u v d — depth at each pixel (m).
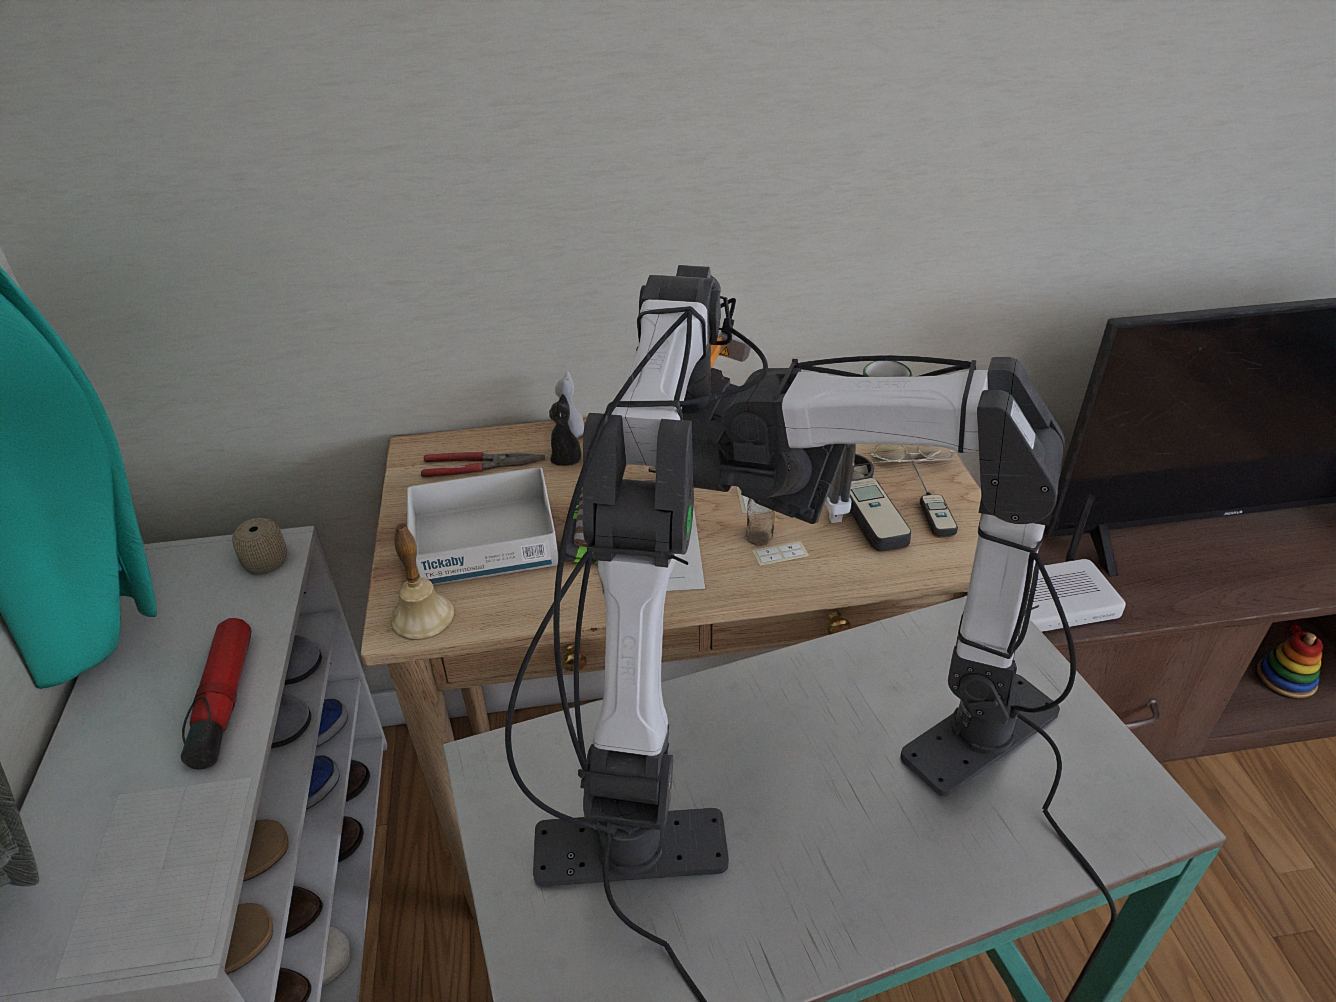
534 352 1.553
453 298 1.472
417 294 1.459
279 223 1.360
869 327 1.618
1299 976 1.599
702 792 1.033
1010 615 0.935
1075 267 1.604
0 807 0.976
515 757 1.074
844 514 1.405
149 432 1.538
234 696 1.304
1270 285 1.688
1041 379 1.743
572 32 1.261
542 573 1.319
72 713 1.319
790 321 1.588
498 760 1.071
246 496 1.644
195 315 1.427
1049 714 1.093
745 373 1.639
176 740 1.279
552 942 0.906
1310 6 1.384
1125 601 1.639
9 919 1.084
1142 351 1.474
